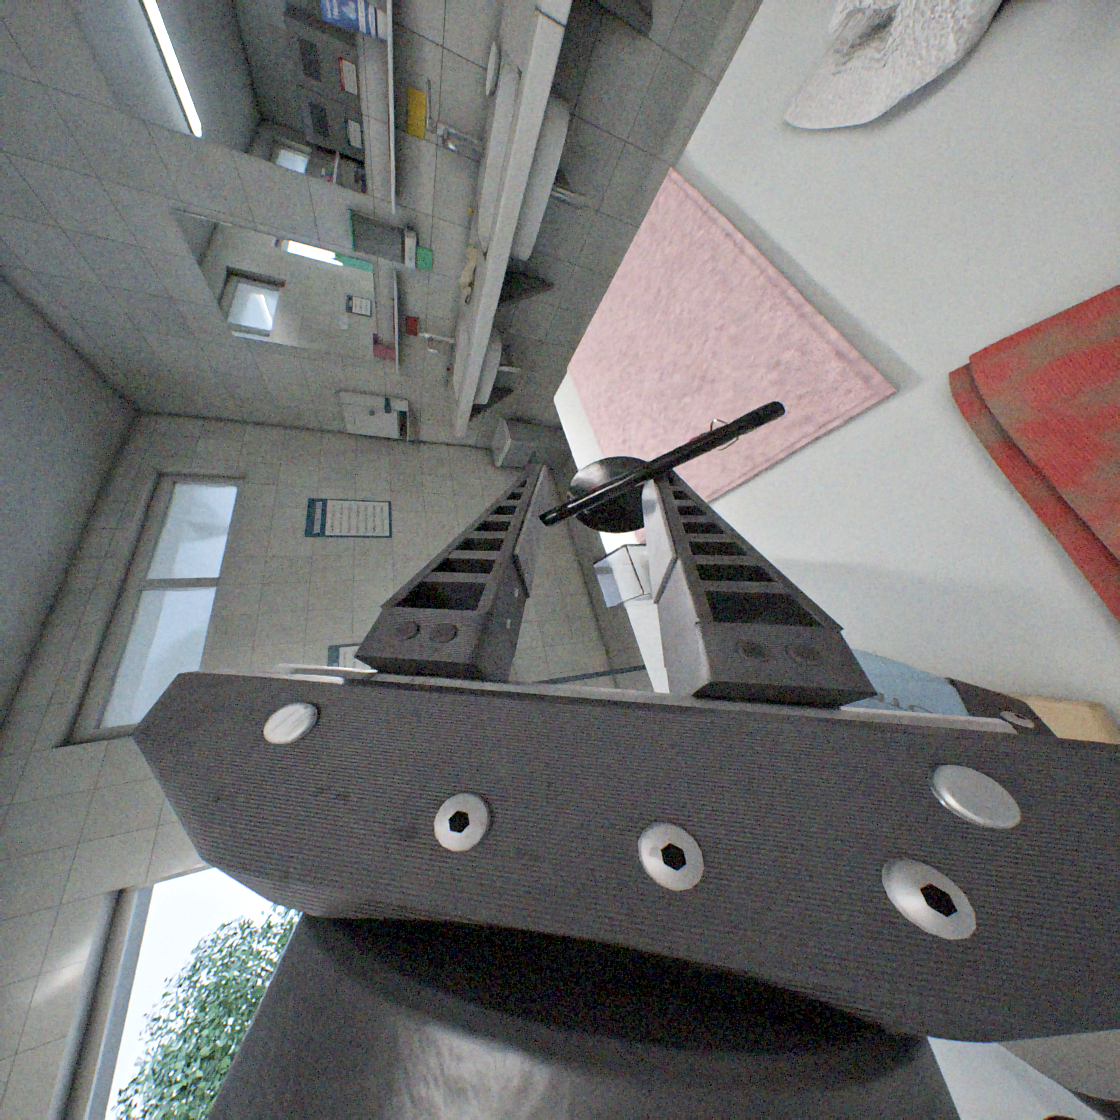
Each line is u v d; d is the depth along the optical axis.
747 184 0.316
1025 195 0.179
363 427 2.148
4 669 1.251
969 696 0.113
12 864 1.102
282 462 2.079
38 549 1.387
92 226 1.202
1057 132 0.170
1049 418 0.168
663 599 0.081
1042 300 0.176
